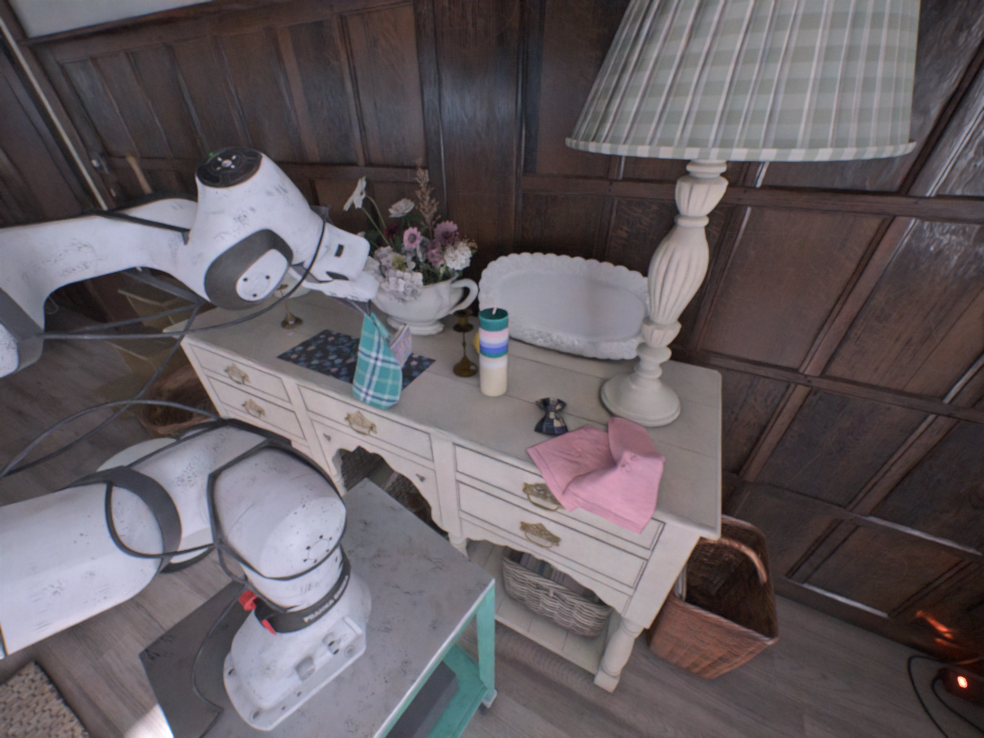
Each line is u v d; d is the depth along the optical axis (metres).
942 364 0.808
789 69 0.379
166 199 0.450
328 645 0.546
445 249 0.988
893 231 0.730
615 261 1.009
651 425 0.790
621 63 0.475
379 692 0.551
